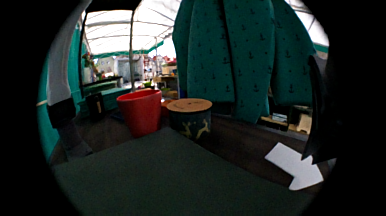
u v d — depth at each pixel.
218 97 0.335
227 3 0.211
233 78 0.305
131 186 0.071
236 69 0.272
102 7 0.383
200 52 0.349
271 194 0.052
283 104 0.209
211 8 0.267
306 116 1.068
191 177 0.087
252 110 0.259
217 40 0.290
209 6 0.269
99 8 0.371
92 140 0.190
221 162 0.103
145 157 0.113
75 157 0.108
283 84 0.184
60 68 0.065
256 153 0.155
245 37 0.216
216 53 0.303
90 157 0.093
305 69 0.127
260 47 0.195
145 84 3.592
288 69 0.167
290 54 0.153
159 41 3.750
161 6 1.721
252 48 0.212
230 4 0.205
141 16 2.084
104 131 0.240
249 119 0.271
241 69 0.257
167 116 0.337
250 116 0.267
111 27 1.931
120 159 0.104
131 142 0.140
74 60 0.933
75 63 0.986
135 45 4.264
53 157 0.074
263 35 0.177
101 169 0.081
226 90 0.308
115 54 3.760
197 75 0.387
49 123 0.264
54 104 0.079
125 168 0.091
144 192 0.068
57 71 0.061
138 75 8.025
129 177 0.081
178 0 1.520
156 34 3.246
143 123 0.197
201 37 0.330
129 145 0.133
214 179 0.083
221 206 0.055
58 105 0.090
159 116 0.229
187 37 0.412
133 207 0.051
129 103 0.171
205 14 0.292
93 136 0.208
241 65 0.253
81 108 0.315
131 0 0.481
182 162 0.107
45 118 0.216
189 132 0.197
